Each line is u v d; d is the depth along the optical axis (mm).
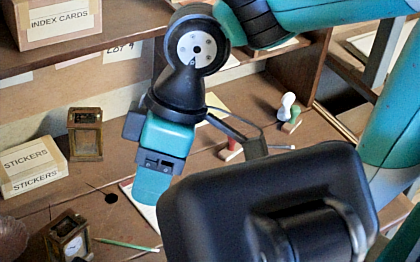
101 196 1275
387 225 1285
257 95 1589
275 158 322
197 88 580
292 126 1481
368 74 1483
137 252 1174
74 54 1019
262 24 548
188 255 302
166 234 338
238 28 560
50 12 975
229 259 294
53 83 1274
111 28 1074
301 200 310
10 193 1235
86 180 1304
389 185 587
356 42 1602
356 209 322
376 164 574
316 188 317
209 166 1374
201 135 1450
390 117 545
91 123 1278
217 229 296
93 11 1019
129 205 1263
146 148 600
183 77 572
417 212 713
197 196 299
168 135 589
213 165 1377
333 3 500
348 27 1717
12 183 1220
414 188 1494
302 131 1496
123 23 1090
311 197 313
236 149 1400
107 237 1194
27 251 1147
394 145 557
